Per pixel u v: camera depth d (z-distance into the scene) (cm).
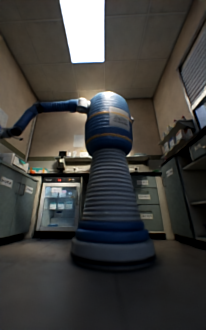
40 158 274.6
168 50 228.9
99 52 231.5
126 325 36.8
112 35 210.1
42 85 291.7
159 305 45.0
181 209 141.6
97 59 241.9
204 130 108.2
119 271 72.1
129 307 44.0
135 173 192.5
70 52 231.3
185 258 94.6
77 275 67.1
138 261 74.8
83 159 258.2
